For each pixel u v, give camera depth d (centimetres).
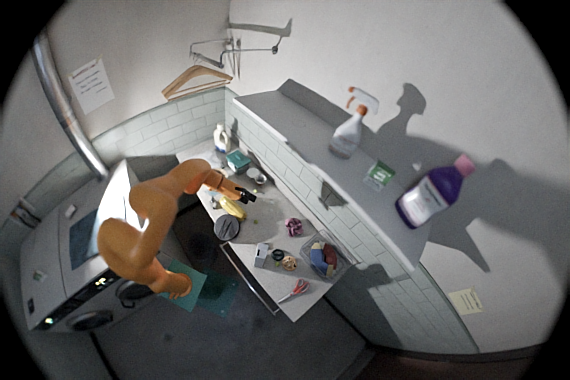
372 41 32.8
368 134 53.7
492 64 11.3
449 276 46.9
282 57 60.0
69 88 28.2
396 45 28.8
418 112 36.3
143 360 86.1
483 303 32.6
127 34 34.5
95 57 30.0
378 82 40.4
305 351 130.9
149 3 28.1
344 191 45.6
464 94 22.6
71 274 39.9
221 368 106.9
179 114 98.9
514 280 20.1
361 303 111.2
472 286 37.4
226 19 63.0
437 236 47.7
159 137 99.9
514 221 20.5
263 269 88.6
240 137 127.5
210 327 128.7
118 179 76.7
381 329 105.8
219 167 115.2
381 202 46.5
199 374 97.4
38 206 36.9
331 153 53.5
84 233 53.7
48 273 30.8
